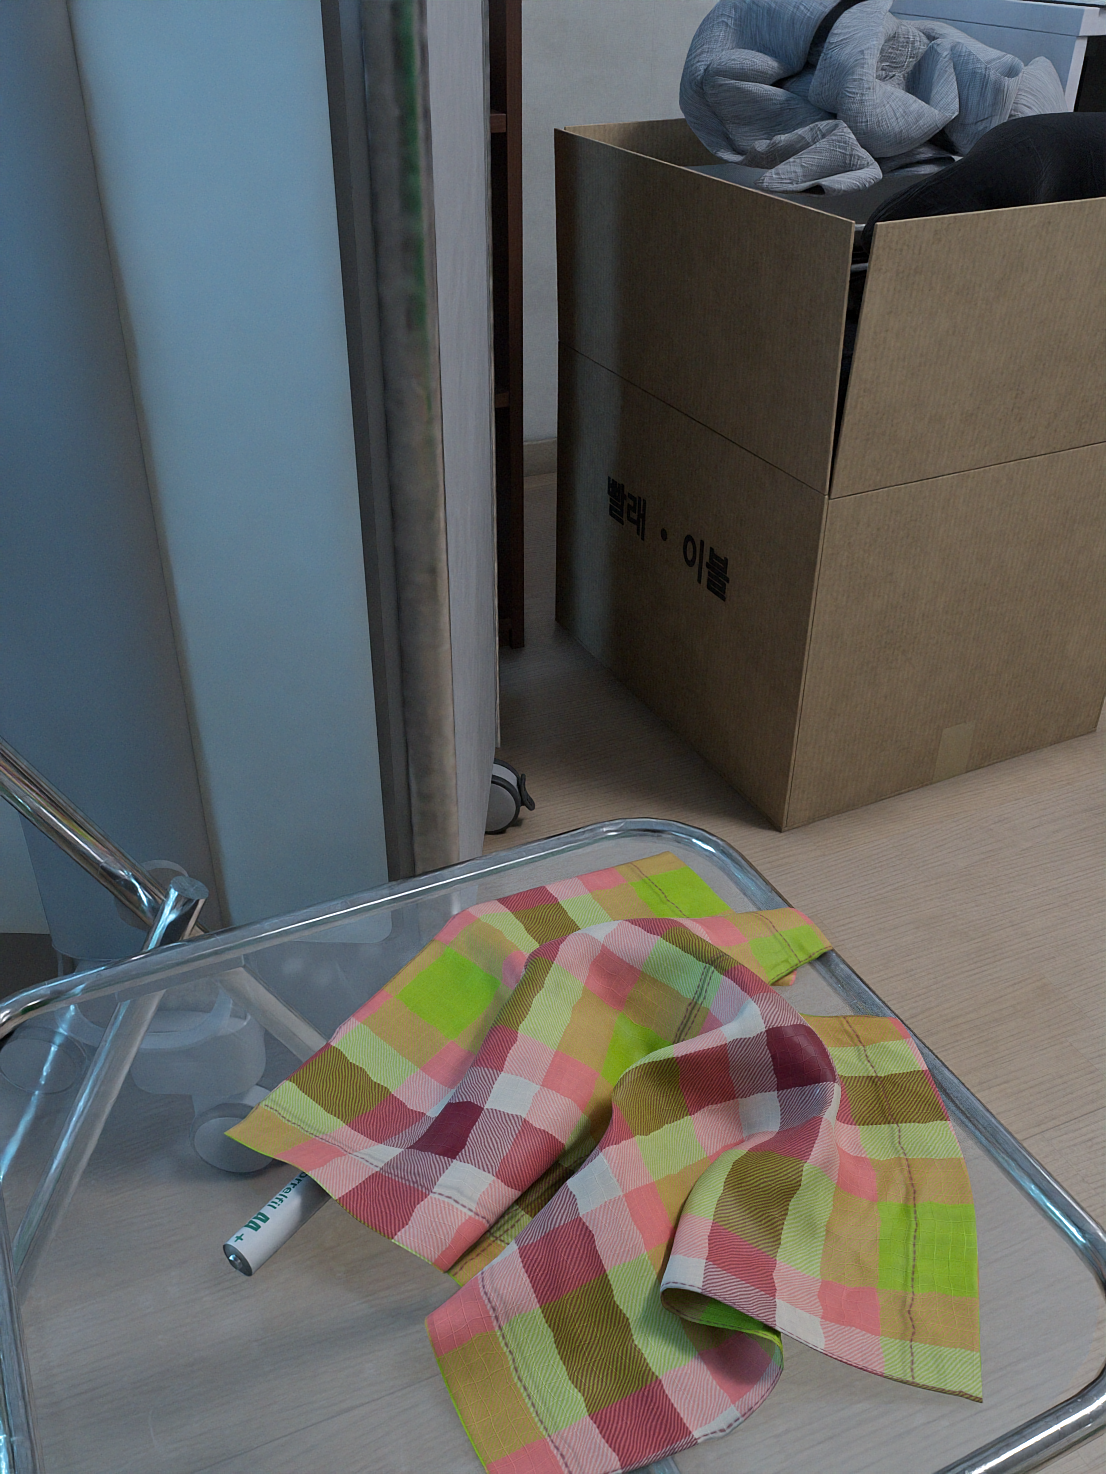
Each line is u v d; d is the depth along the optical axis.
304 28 0.574
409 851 0.949
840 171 1.234
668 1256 0.453
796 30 1.316
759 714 1.402
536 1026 0.523
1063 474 1.341
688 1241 0.448
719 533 1.387
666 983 0.546
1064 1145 1.069
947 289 1.141
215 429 0.675
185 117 0.595
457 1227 0.458
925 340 1.161
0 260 0.616
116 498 0.684
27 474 0.674
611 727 1.596
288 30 0.574
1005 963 1.250
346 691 0.758
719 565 1.402
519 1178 0.474
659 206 1.328
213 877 0.835
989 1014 1.193
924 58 1.308
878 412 1.182
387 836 0.816
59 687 0.744
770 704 1.377
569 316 1.571
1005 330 1.198
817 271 1.131
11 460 0.670
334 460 0.682
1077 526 1.391
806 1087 0.498
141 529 0.698
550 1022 0.527
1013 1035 1.171
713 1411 0.417
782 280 1.178
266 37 0.576
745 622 1.383
